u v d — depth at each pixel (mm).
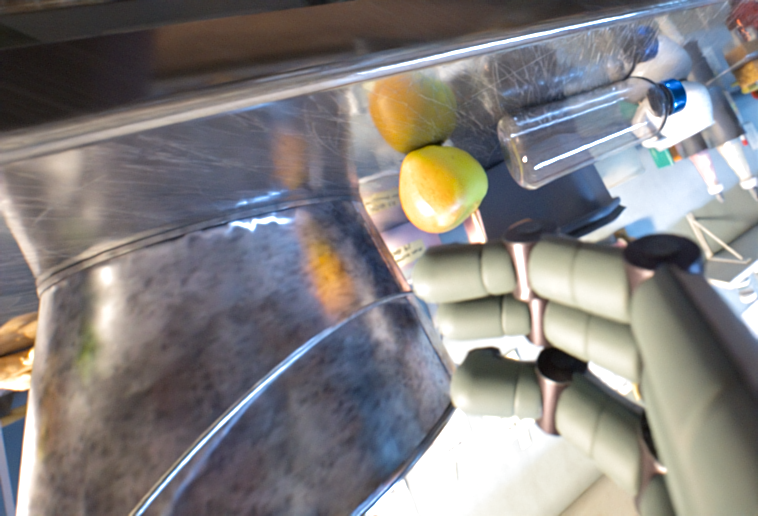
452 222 239
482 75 183
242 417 171
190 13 550
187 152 131
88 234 155
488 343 824
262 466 166
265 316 196
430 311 797
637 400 902
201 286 188
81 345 166
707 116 467
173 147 124
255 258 207
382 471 192
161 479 144
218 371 175
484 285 71
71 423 155
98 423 155
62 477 148
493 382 76
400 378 229
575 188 415
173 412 162
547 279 65
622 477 63
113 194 135
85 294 174
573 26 182
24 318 221
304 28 131
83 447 152
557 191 426
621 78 322
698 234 1128
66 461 150
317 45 131
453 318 78
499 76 194
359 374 211
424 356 257
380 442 199
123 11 500
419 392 234
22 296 187
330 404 193
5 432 298
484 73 182
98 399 159
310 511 167
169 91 110
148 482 150
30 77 99
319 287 221
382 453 197
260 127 137
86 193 126
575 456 812
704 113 462
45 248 150
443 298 70
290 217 232
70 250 162
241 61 120
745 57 546
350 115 161
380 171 264
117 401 159
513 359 84
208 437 156
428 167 233
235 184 175
